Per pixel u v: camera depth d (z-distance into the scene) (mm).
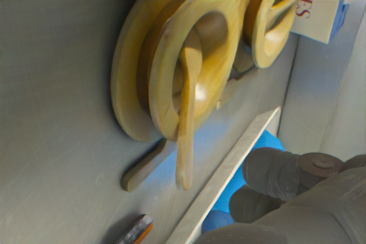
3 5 109
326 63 620
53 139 178
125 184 267
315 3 417
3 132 140
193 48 239
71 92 175
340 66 614
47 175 185
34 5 122
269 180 101
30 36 129
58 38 146
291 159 100
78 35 157
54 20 137
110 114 219
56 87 162
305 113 720
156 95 200
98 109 205
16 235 176
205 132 392
